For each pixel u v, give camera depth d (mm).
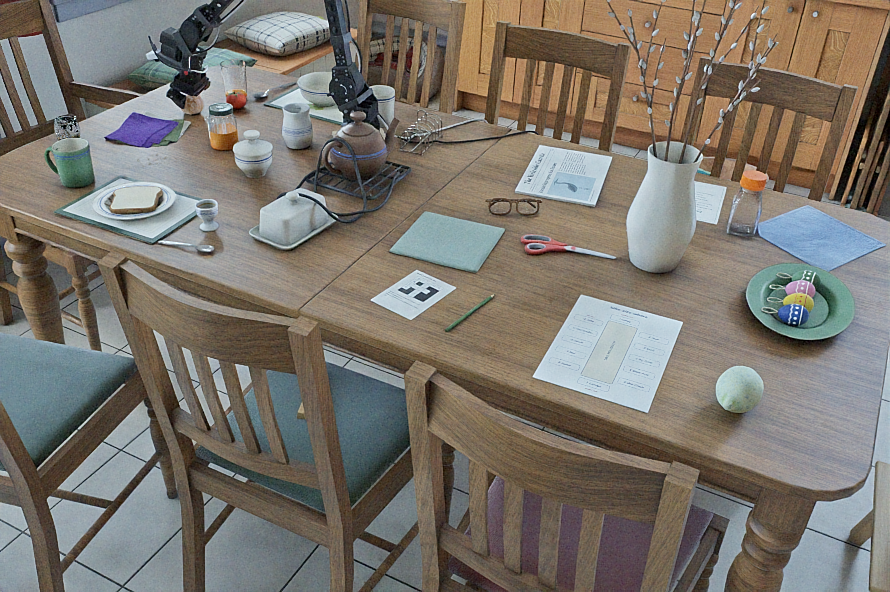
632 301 1764
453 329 1662
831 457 1409
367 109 2258
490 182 2186
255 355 1359
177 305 1360
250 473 1744
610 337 1657
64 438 1819
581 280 1823
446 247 1905
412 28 4952
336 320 1672
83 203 2008
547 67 2624
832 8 3469
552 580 1346
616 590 1524
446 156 2304
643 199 1784
